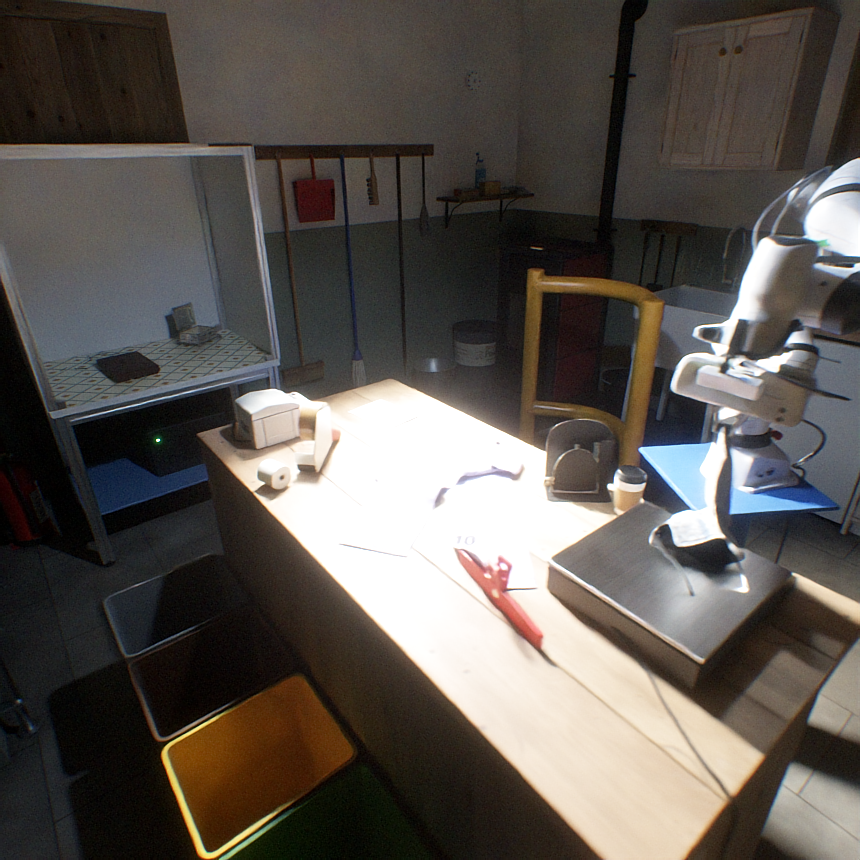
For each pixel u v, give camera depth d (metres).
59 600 2.268
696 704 0.845
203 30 2.697
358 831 1.293
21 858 1.439
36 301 2.509
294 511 1.310
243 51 2.830
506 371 3.884
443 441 1.613
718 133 2.780
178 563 2.463
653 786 0.738
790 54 2.468
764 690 0.866
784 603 1.029
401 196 3.663
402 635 0.972
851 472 2.491
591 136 3.634
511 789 0.790
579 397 3.906
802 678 0.884
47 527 2.607
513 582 1.083
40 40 2.359
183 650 1.549
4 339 2.623
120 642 1.524
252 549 1.545
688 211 3.290
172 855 1.441
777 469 1.415
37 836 1.485
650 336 2.161
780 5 2.685
